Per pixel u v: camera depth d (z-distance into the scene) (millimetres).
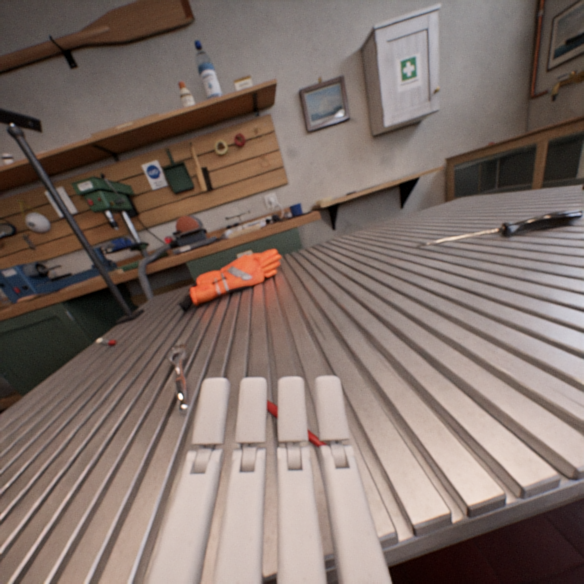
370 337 284
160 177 1337
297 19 1174
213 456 96
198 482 86
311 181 1454
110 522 166
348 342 278
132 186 1339
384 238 702
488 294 285
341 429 102
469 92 1376
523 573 512
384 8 1197
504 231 435
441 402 176
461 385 191
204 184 1340
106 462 217
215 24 1147
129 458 214
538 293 259
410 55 1166
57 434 285
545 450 135
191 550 70
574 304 228
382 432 168
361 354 252
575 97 1237
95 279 1080
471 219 617
